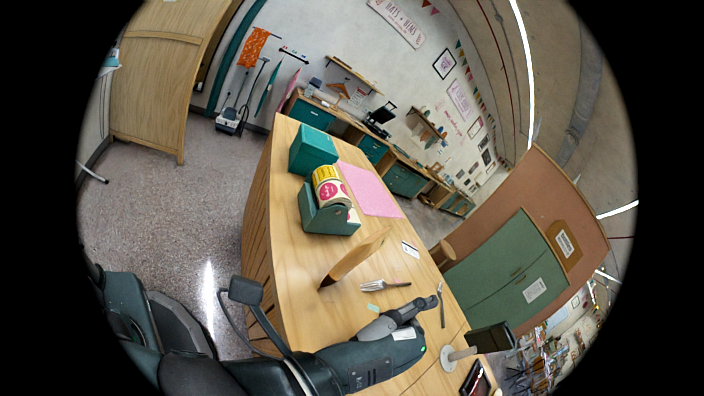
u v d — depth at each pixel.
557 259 0.603
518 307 0.742
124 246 0.291
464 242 1.681
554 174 0.961
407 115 2.946
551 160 0.992
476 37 1.841
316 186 0.368
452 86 2.717
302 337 0.192
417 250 0.597
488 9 0.988
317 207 0.372
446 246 1.652
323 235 0.392
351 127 2.645
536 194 1.124
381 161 3.199
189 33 0.411
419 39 1.914
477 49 2.157
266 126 2.208
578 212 0.656
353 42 1.782
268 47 1.467
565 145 1.388
